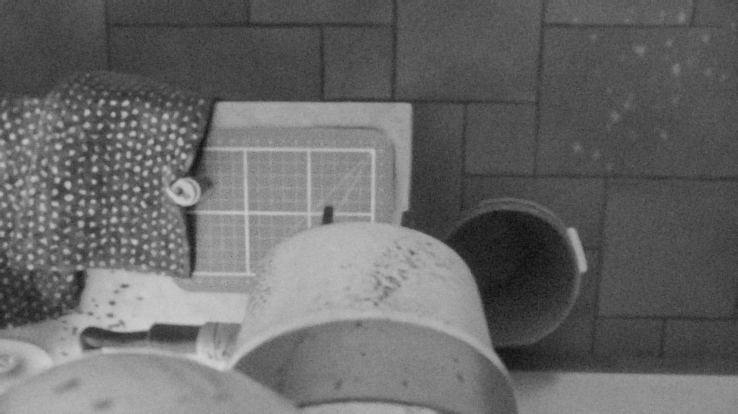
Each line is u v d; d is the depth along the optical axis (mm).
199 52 1227
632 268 1264
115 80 421
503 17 1191
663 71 1195
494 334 1060
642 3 1176
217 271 418
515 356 1292
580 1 1180
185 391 58
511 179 1243
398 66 1215
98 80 411
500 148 1234
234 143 402
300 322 115
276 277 150
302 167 403
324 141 400
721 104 1201
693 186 1230
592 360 1271
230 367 122
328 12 1203
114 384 56
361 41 1210
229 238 413
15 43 1239
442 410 98
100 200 406
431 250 157
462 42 1202
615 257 1261
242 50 1223
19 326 433
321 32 1212
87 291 427
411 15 1198
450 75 1214
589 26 1188
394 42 1209
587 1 1179
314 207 407
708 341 1283
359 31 1207
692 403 1083
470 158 1240
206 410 56
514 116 1222
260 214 410
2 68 1249
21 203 392
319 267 146
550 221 989
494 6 1188
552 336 1296
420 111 1228
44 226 392
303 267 148
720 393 1126
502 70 1208
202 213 411
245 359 117
